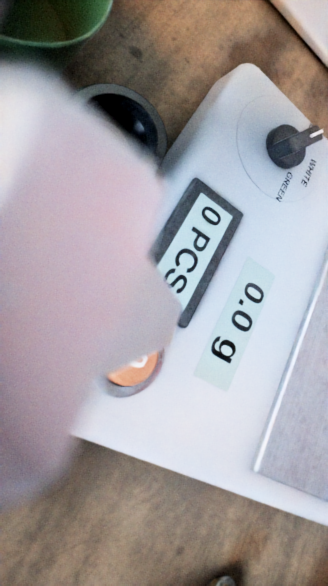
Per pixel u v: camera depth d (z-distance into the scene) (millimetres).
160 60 268
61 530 191
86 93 172
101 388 165
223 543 239
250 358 216
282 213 249
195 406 192
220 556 237
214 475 195
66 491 194
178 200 205
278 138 246
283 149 238
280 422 212
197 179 209
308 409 225
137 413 175
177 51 278
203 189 211
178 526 225
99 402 166
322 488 222
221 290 212
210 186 218
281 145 238
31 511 185
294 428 217
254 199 236
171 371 187
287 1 344
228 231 216
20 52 168
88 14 206
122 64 250
